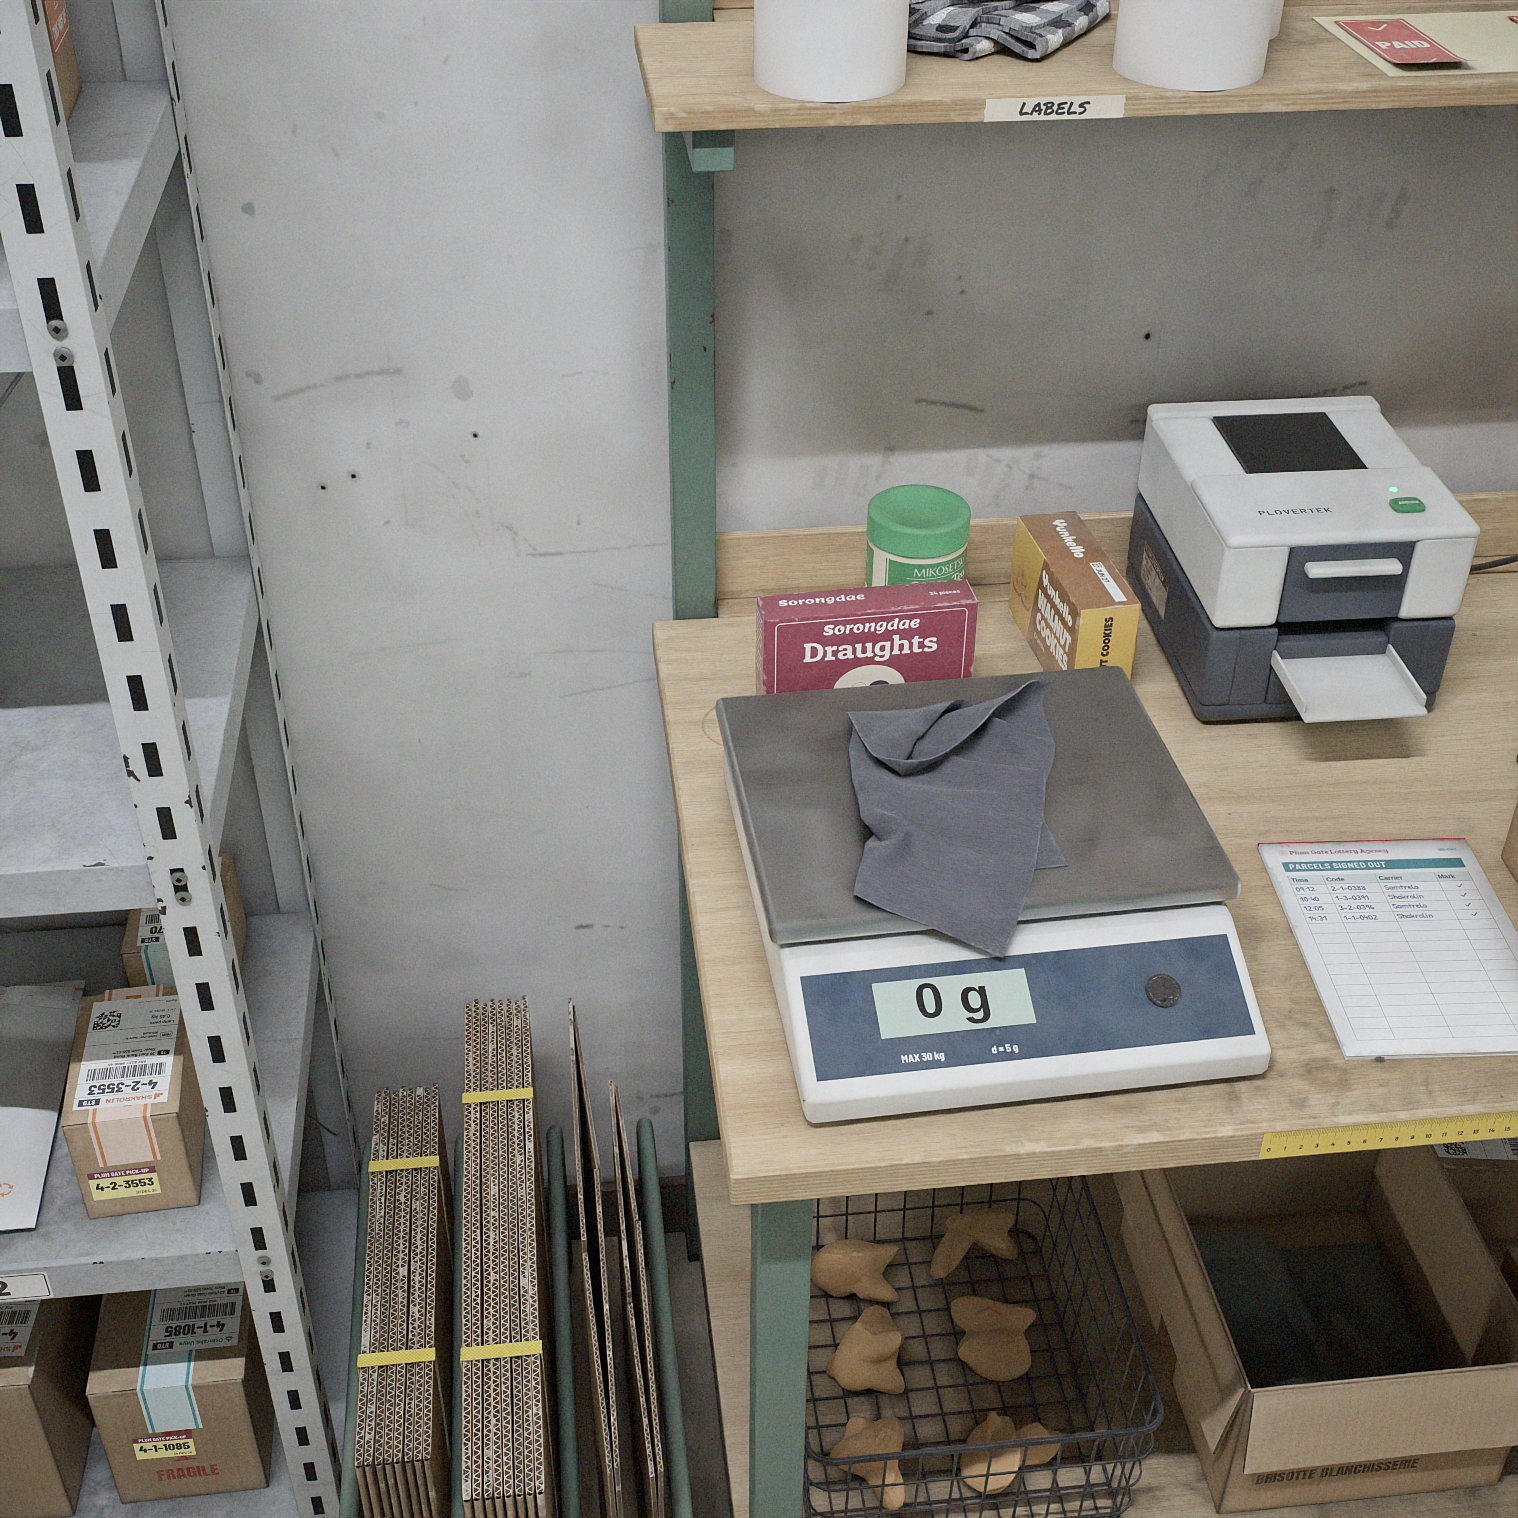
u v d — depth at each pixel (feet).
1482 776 4.689
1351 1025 3.967
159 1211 4.909
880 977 3.826
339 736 5.554
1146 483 5.143
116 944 5.731
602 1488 5.262
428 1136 5.749
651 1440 5.232
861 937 3.889
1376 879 4.349
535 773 5.714
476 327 4.874
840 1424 5.568
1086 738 4.342
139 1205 4.882
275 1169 4.733
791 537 5.237
